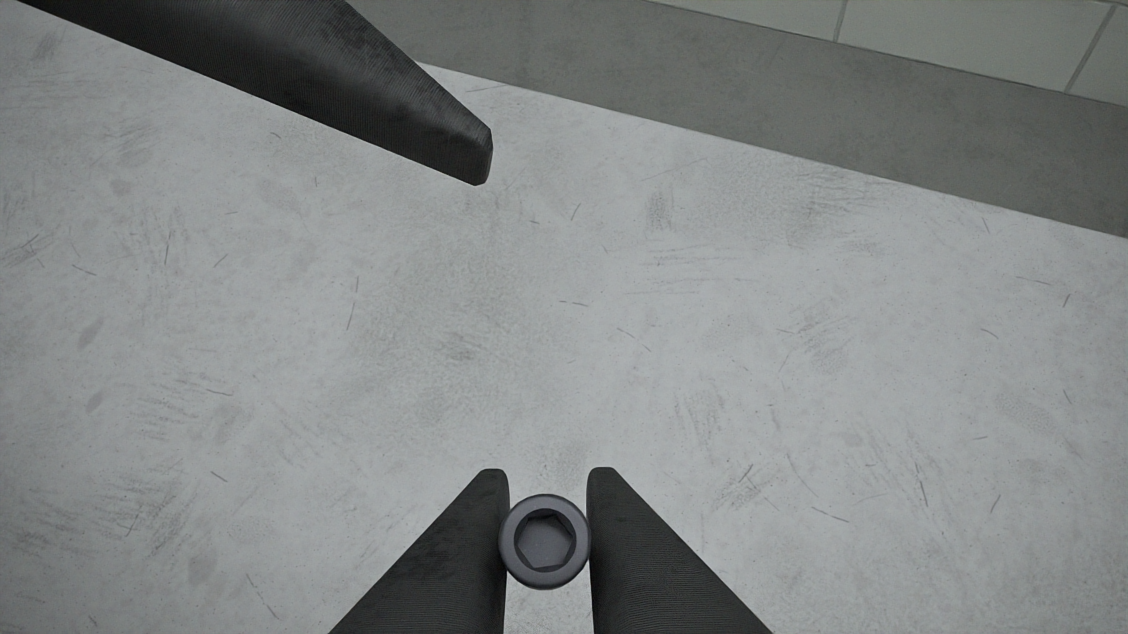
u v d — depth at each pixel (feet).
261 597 1.428
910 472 1.481
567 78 5.707
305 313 1.677
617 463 1.510
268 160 1.858
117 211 1.811
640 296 1.664
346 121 0.472
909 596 1.387
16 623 1.425
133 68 2.001
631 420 1.546
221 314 1.684
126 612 1.426
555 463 1.515
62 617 1.426
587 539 0.326
